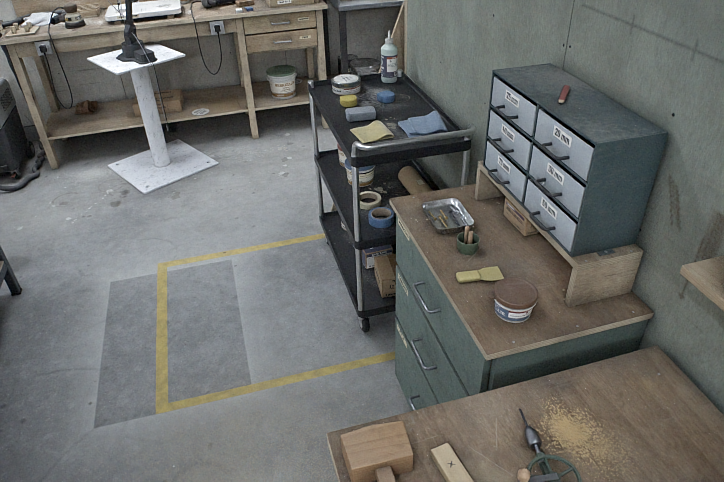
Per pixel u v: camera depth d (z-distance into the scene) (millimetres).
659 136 1145
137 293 2714
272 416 2118
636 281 1351
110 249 3014
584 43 1373
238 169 3709
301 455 1981
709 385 1176
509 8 1678
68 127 3786
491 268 1435
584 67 1391
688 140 1115
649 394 1172
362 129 2137
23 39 3268
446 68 2213
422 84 2499
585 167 1162
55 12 3666
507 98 1421
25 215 3316
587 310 1313
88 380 2275
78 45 3405
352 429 1124
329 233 2822
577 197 1209
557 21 1462
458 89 2142
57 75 3957
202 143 4043
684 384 1190
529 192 1404
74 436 2057
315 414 2122
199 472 1932
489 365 1279
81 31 3336
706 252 1123
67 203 3415
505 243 1536
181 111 3939
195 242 3048
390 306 2354
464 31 1999
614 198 1208
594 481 1017
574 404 1159
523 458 1061
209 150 3948
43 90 3985
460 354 1409
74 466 1955
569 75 1425
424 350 1715
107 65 3230
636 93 1233
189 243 3042
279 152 3894
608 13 1269
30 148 3886
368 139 2068
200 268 2862
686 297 1199
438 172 2511
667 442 1077
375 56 4551
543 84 1376
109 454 1994
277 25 3673
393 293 2415
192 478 1914
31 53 3353
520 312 1262
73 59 3930
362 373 2280
